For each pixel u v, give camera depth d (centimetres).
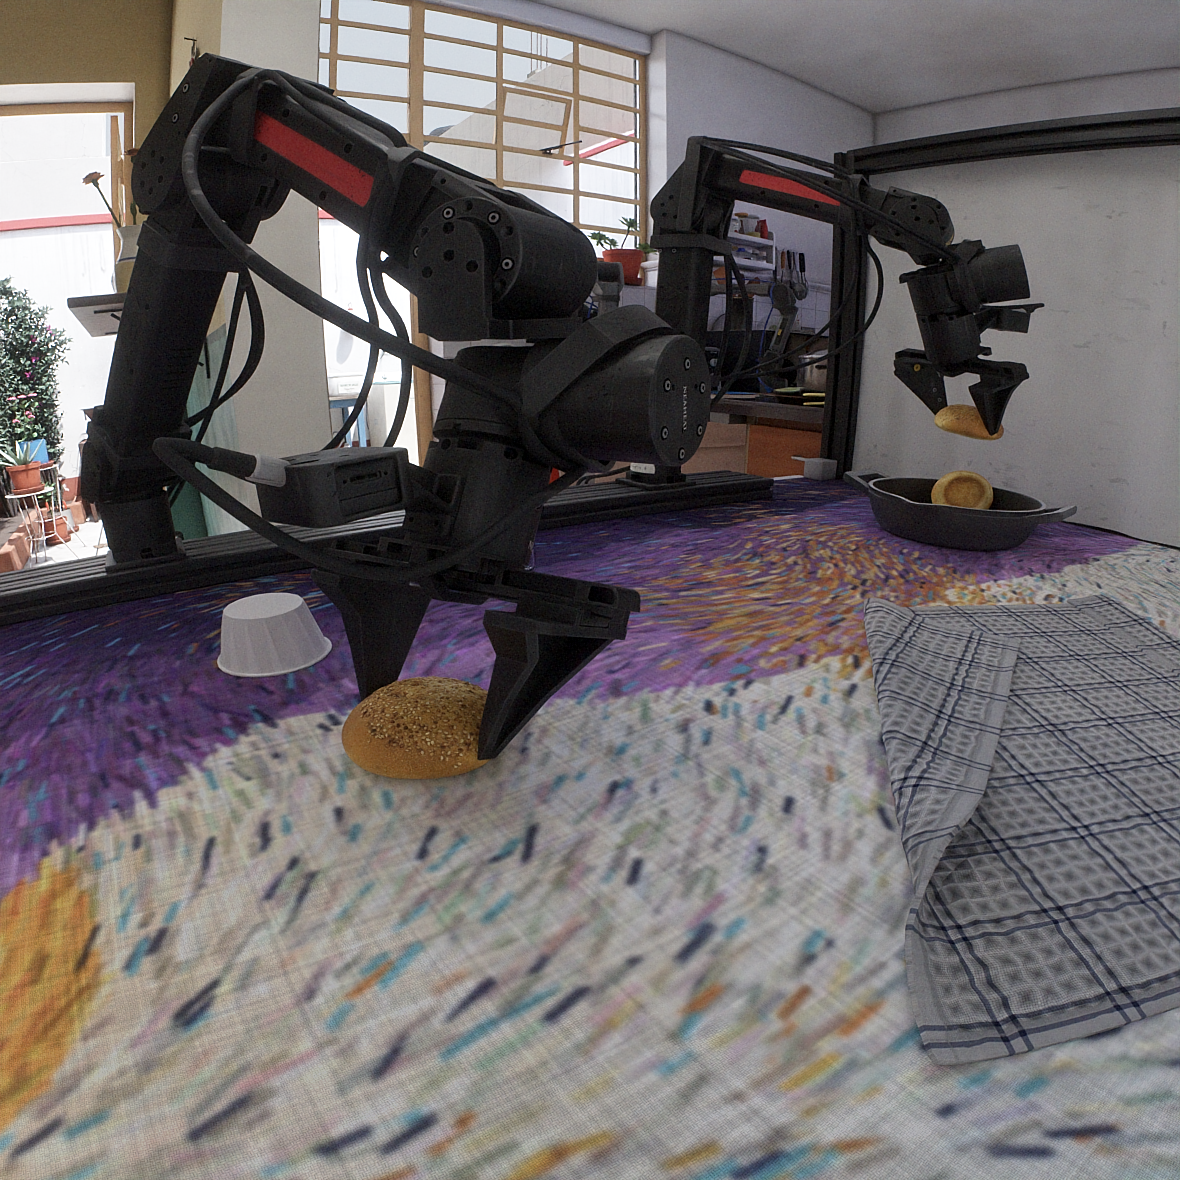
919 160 76.5
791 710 35.2
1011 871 22.0
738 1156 12.8
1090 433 76.3
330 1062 15.4
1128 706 33.4
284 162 28.4
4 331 342.4
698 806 27.5
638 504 78.9
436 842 25.2
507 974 19.0
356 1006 17.4
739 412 154.2
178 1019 16.1
